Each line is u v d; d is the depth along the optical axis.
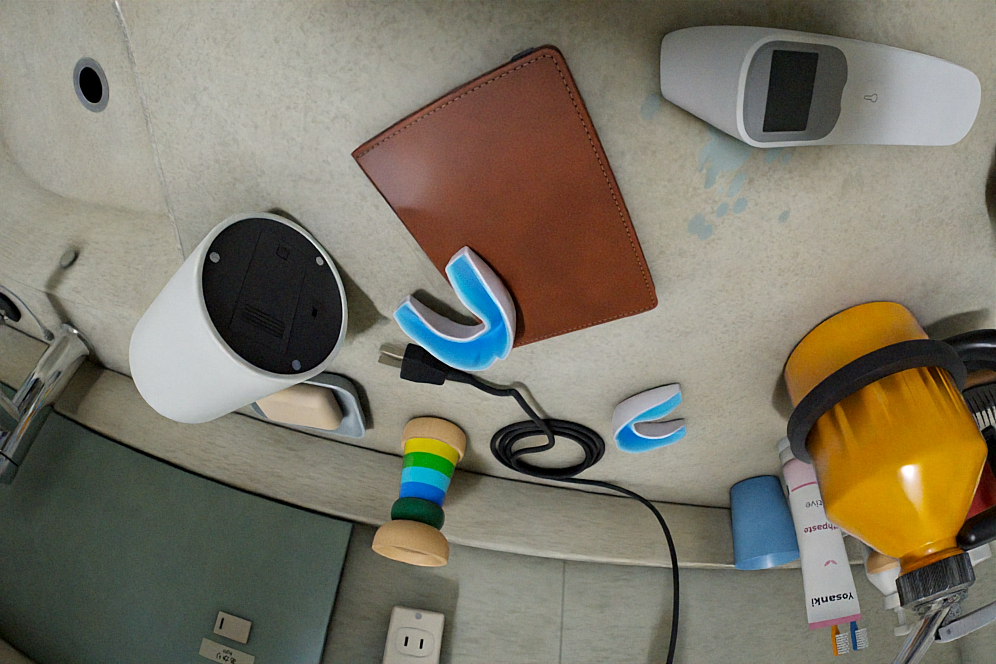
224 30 0.127
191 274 0.146
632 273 0.203
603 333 0.253
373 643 0.298
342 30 0.133
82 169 0.298
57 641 0.174
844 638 0.300
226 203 0.195
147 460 0.315
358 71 0.146
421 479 0.307
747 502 0.380
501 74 0.137
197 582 0.269
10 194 0.257
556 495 0.419
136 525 0.274
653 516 0.429
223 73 0.141
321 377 0.298
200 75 0.140
